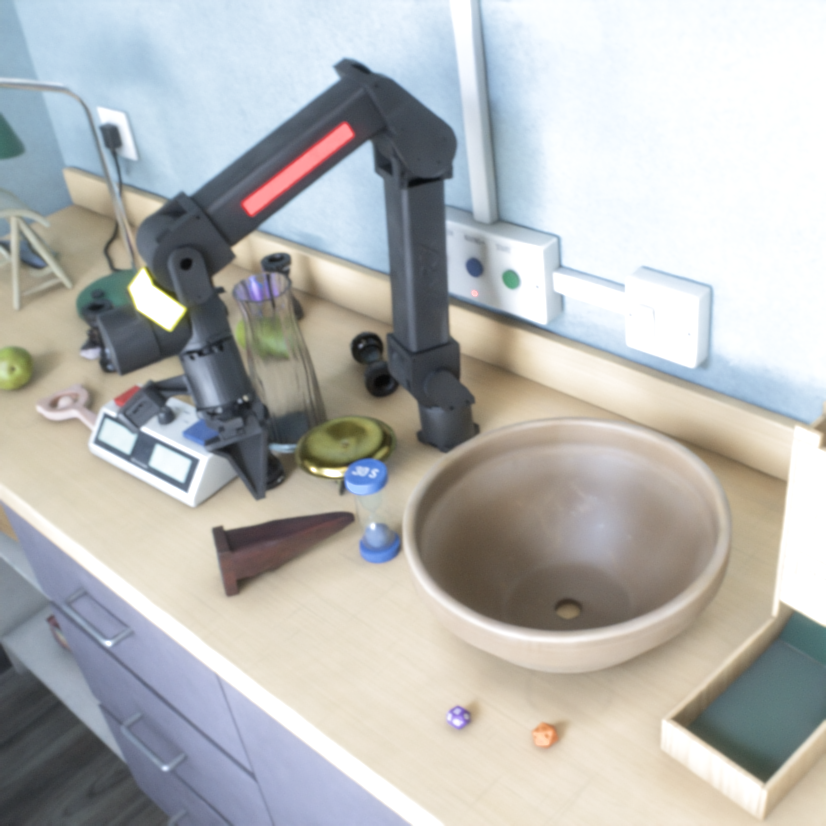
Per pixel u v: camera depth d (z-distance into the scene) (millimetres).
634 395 1177
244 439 983
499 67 1096
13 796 1957
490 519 1009
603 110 1032
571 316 1217
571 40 1014
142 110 1649
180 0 1426
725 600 964
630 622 791
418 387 1120
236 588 1043
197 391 990
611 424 992
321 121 927
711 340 1089
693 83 945
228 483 1199
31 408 1383
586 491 1017
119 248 1758
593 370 1202
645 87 984
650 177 1035
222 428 963
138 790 1939
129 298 959
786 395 1056
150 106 1626
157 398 982
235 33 1380
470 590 962
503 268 1199
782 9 848
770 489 1078
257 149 945
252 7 1327
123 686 1459
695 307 1038
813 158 900
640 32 956
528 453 1020
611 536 1005
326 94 952
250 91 1424
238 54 1399
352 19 1212
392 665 951
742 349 1066
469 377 1313
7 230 1905
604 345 1204
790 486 802
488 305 1310
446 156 983
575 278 1155
